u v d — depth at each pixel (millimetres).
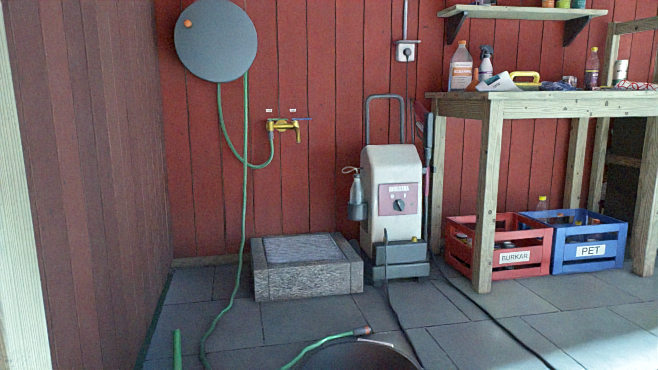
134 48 1551
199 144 2156
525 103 1832
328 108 2253
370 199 2026
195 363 1460
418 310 1809
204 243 2253
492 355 1498
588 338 1601
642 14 2524
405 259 2019
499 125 1818
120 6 1375
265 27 2117
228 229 2265
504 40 2381
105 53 1188
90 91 1055
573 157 2519
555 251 2127
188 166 2165
